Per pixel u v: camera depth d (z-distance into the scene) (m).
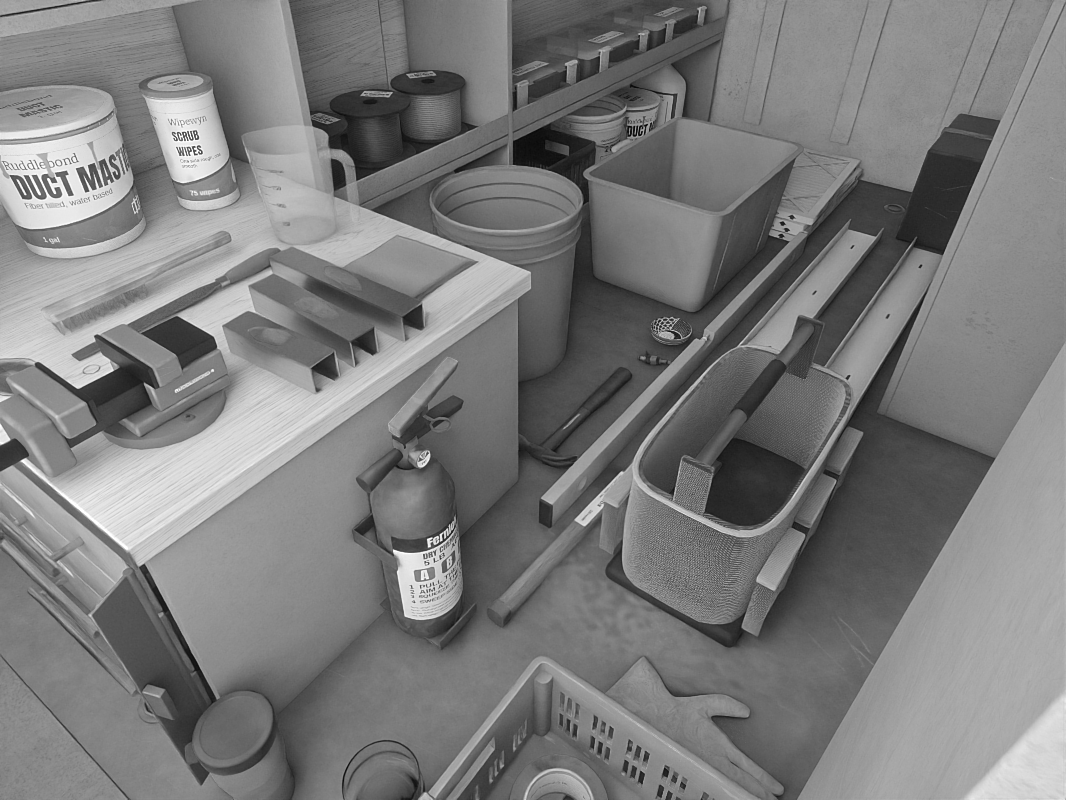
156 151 1.339
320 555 0.938
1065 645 0.164
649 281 1.794
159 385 0.755
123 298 1.005
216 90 1.312
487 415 1.152
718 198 2.069
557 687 0.895
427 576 0.962
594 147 2.041
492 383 1.126
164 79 1.137
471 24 1.580
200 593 0.790
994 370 1.316
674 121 2.007
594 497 1.313
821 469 1.126
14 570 1.183
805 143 2.439
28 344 0.921
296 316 0.916
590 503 1.263
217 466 0.760
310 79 1.543
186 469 0.756
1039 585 0.210
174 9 1.263
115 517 0.706
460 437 1.110
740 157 1.979
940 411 1.416
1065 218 1.135
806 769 0.954
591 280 1.894
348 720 0.997
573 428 1.429
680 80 2.434
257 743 0.800
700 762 0.793
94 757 0.959
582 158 2.011
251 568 0.841
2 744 0.972
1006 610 0.235
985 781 0.178
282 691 0.988
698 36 2.260
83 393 0.706
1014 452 0.388
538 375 1.573
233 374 0.878
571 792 0.903
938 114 2.172
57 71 1.166
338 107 1.475
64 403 0.694
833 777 0.521
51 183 1.006
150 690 0.756
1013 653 0.203
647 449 1.070
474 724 0.994
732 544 0.963
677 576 1.062
